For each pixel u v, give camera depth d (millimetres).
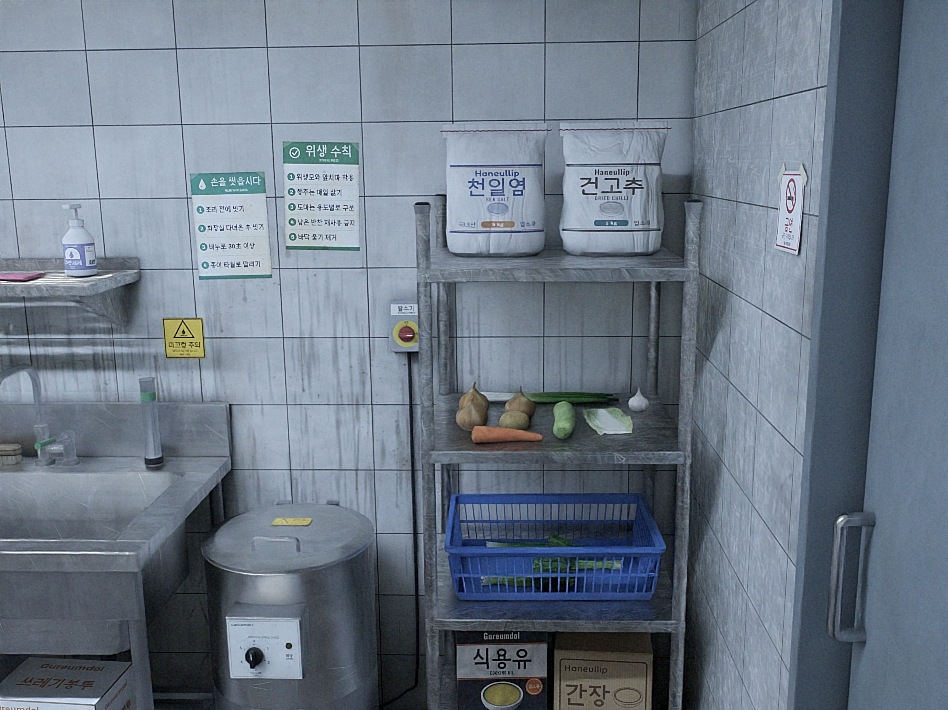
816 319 1449
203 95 2504
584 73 2454
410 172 2525
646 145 2195
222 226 2575
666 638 2780
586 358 2613
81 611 2076
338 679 2276
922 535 1272
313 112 2502
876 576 1434
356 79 2480
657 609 2222
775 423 1696
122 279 2488
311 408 2675
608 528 2715
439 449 2114
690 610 2524
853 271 1417
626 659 2315
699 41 2379
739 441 1968
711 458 2249
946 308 1199
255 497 2738
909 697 1315
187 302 2624
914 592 1298
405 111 2492
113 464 2626
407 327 2540
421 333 2046
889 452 1383
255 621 2122
